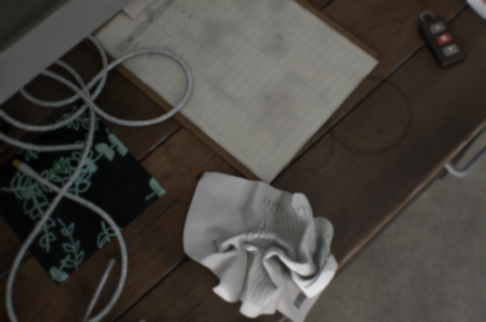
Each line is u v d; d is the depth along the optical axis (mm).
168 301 711
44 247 733
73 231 739
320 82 789
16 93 801
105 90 799
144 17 828
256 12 825
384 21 820
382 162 757
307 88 787
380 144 764
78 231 738
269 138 767
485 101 779
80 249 732
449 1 827
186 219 741
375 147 763
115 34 820
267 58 803
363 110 780
